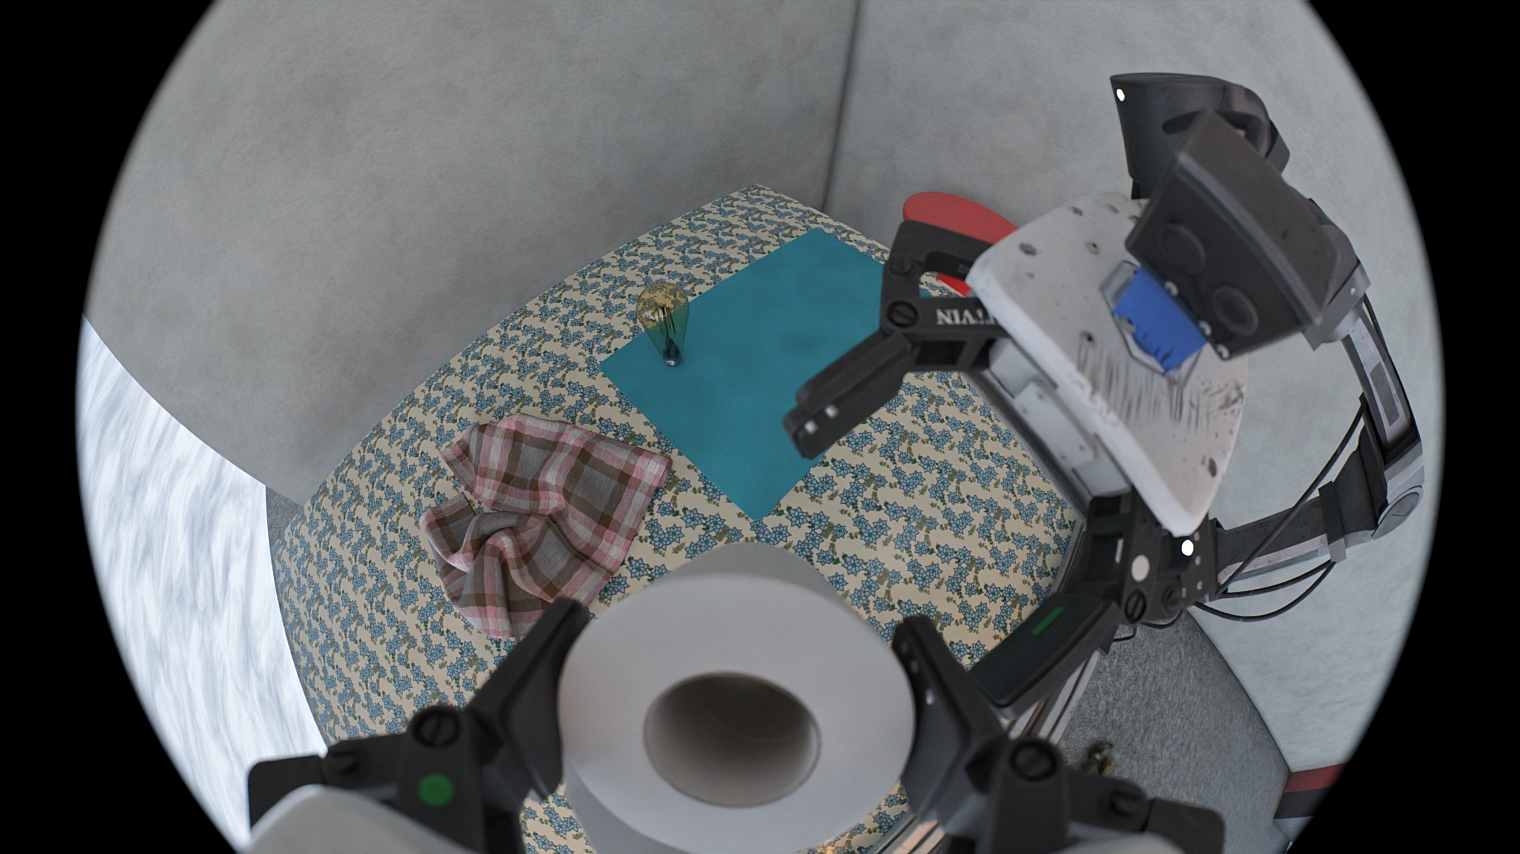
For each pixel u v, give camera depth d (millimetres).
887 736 54
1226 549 171
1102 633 60
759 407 512
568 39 415
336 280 368
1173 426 61
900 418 520
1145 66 334
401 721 241
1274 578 475
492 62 356
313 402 417
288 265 269
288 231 242
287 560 296
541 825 215
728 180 971
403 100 287
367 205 350
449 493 417
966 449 499
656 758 54
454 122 385
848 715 55
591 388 517
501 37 331
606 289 625
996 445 505
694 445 478
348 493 387
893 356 96
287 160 177
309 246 291
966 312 98
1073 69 488
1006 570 409
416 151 366
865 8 720
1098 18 333
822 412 97
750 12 586
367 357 495
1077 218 87
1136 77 63
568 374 528
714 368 541
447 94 340
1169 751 571
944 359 118
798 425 96
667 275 648
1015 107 681
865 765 52
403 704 255
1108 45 370
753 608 61
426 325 581
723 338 571
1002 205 913
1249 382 501
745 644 60
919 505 454
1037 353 80
